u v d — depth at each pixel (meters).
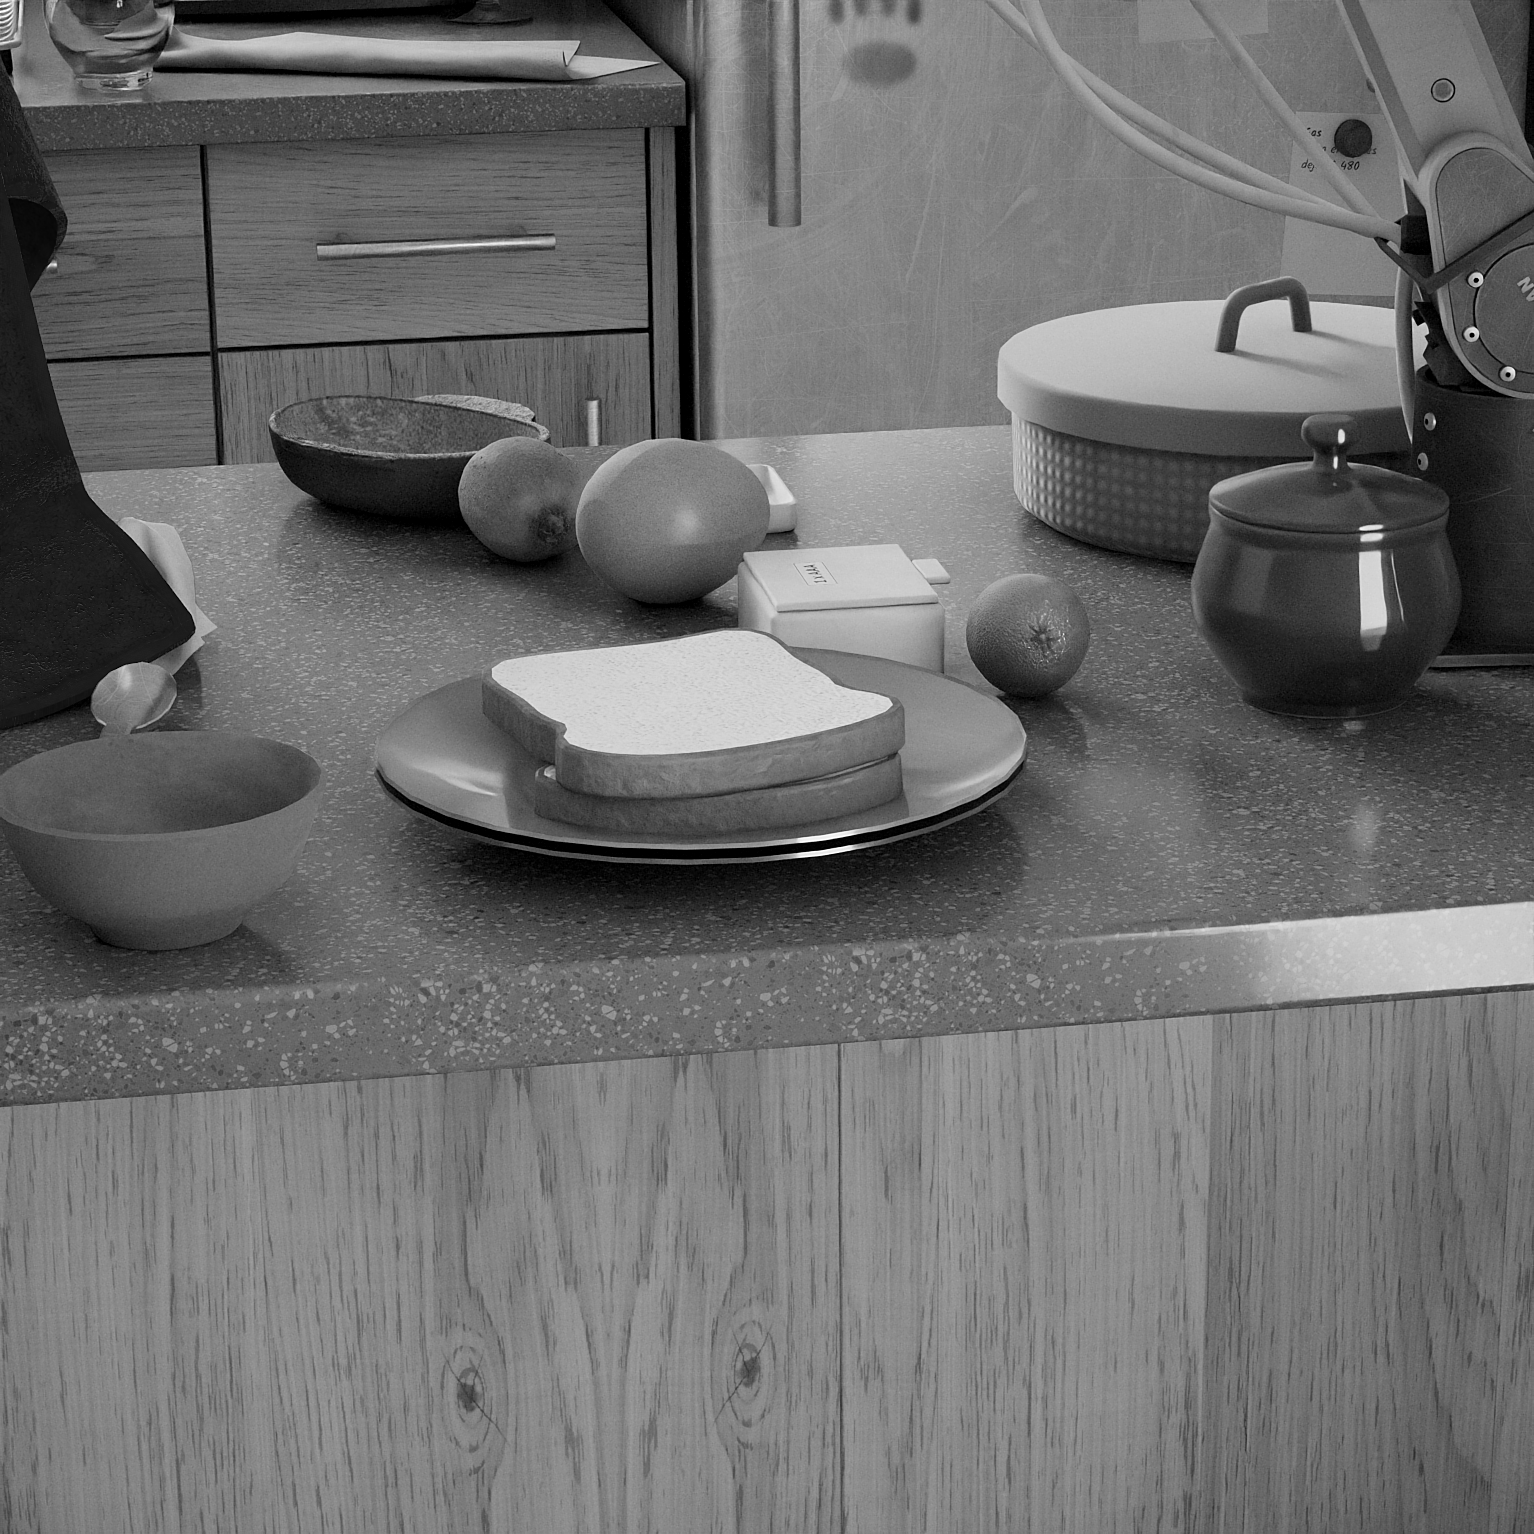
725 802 1.146
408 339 2.695
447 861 1.159
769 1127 1.323
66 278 2.627
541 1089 1.304
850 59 2.601
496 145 2.649
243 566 1.473
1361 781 1.219
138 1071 1.064
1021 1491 1.383
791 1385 1.354
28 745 1.269
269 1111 1.290
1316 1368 1.388
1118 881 1.136
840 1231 1.339
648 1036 1.086
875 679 1.266
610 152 2.663
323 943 1.096
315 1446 1.331
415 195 2.650
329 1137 1.297
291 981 1.068
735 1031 1.090
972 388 2.686
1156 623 1.387
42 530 1.340
